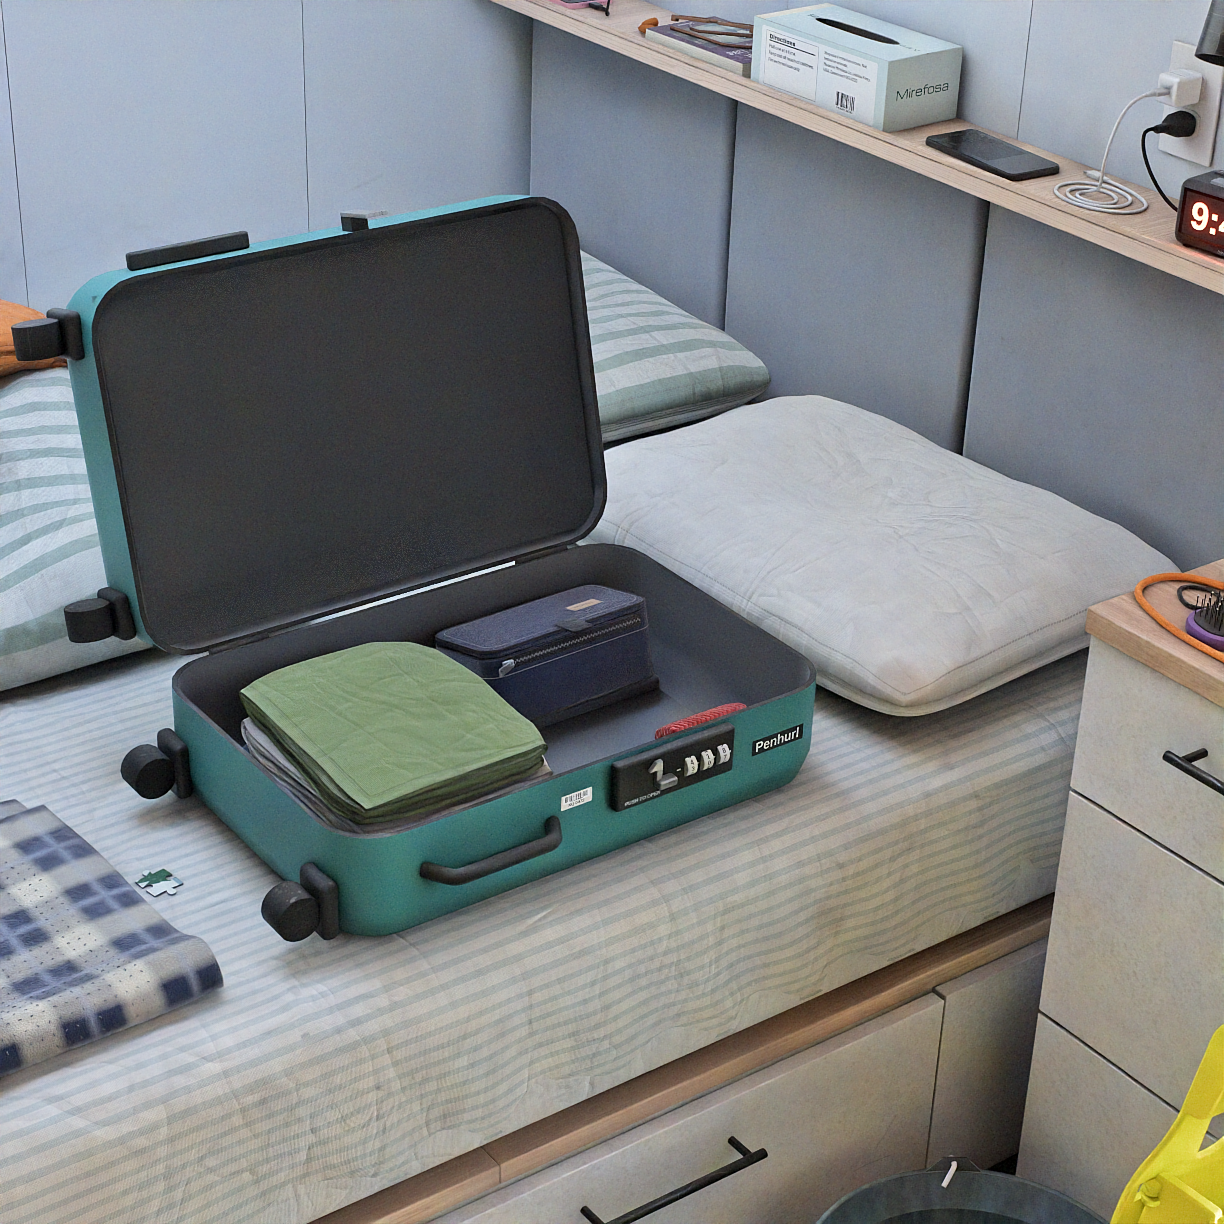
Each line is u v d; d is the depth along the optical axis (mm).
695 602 2390
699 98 3061
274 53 3143
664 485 2597
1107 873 2240
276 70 3155
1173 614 2151
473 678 2223
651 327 2979
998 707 2433
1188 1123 1482
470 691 2199
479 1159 2148
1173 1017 2217
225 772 2131
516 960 2067
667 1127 2233
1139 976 2240
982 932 2473
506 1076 2100
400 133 3306
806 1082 2332
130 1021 1928
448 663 2252
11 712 2357
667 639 2448
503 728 2151
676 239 3177
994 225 2690
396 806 2054
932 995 2421
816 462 2706
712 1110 2261
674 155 3133
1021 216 2652
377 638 2347
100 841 2174
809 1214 2424
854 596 2400
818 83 2767
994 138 2677
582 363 2445
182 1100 1900
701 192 3107
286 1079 1948
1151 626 2130
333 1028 1974
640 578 2459
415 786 2061
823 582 2421
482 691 2202
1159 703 2128
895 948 2367
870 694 2335
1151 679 2128
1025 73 2676
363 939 2057
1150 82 2534
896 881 2320
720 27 3015
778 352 3062
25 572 2390
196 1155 1923
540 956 2079
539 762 2137
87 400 2169
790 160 2947
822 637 2378
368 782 2061
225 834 2190
